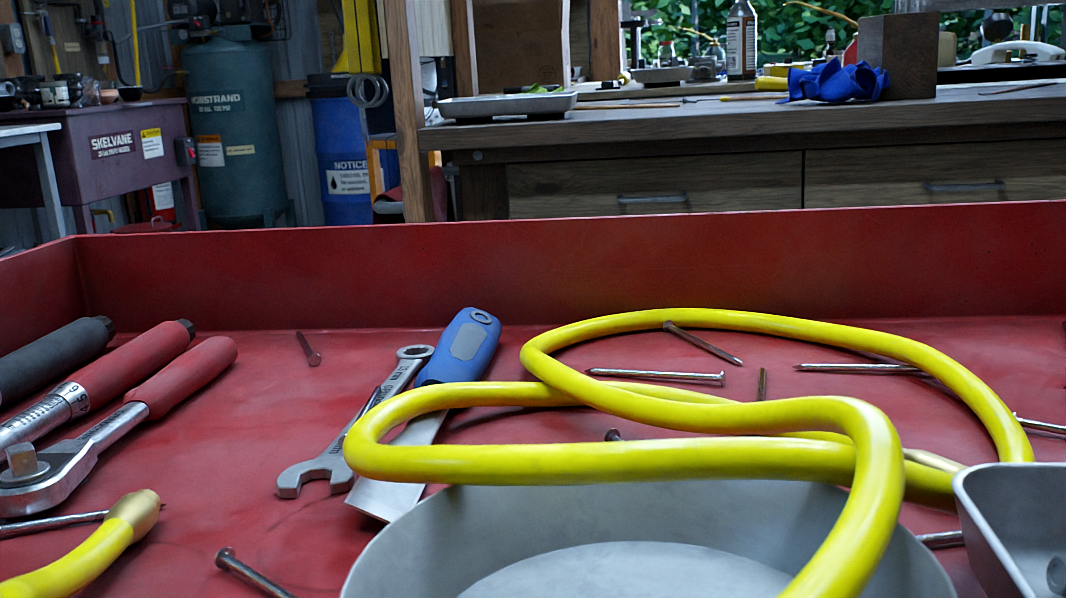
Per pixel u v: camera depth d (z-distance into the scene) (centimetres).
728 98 175.1
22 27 354.3
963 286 54.1
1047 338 50.6
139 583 31.7
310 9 464.2
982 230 53.1
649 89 207.1
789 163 153.8
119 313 62.2
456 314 58.9
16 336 55.6
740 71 209.8
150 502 34.7
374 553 25.0
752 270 55.6
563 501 29.6
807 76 151.2
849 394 44.4
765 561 27.8
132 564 33.0
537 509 29.4
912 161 151.0
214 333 61.6
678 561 28.2
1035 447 37.6
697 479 25.9
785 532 27.5
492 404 43.9
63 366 53.6
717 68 224.8
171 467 41.0
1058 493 27.1
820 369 47.5
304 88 471.5
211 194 438.5
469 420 44.2
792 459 25.7
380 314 59.7
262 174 439.1
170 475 40.2
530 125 152.3
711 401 41.6
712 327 55.6
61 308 59.8
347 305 59.8
